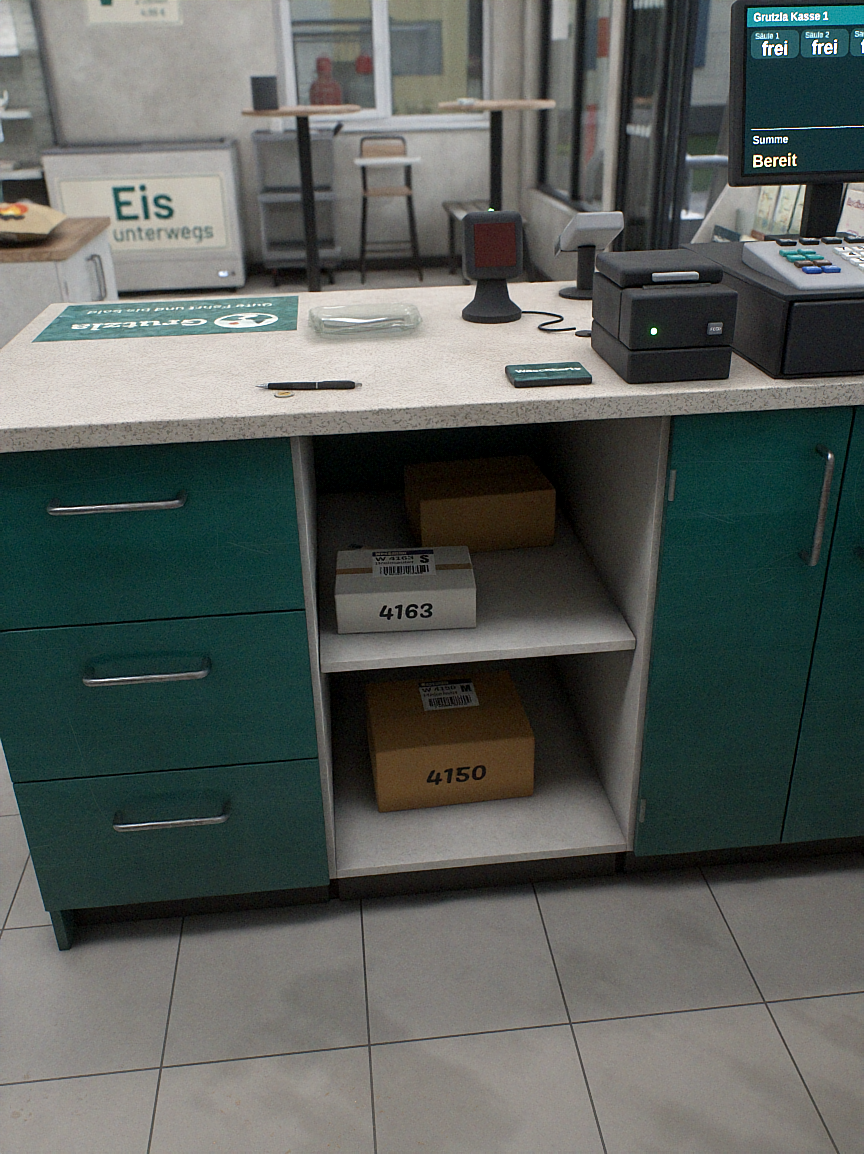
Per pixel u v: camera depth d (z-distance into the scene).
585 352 1.476
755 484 1.385
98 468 1.276
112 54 6.357
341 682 2.135
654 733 1.558
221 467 1.293
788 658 1.522
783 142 1.494
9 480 1.270
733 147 1.495
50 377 1.418
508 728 1.753
